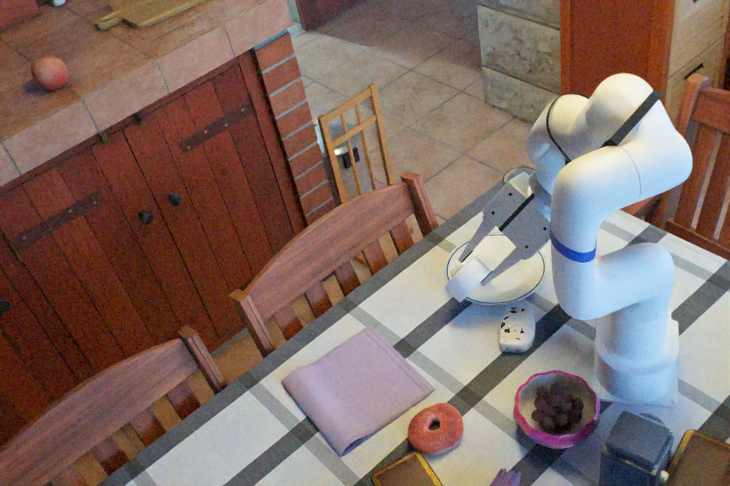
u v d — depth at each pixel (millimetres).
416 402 1340
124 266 2167
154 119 2032
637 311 1158
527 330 1384
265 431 1355
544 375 1273
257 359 2516
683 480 1094
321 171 2475
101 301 2167
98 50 2007
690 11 2421
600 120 1028
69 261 2049
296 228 2539
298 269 1533
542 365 1354
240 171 2288
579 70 2731
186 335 1410
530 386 1282
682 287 1425
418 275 1563
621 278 1103
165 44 1967
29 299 2021
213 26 1994
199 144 2152
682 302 1401
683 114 1721
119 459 1404
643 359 1224
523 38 2931
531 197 1275
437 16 3963
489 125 3215
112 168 2014
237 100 2175
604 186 963
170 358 1416
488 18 3023
